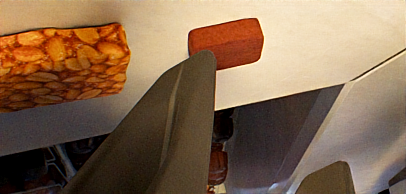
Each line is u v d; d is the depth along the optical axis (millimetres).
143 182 121
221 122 714
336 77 400
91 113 337
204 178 118
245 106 786
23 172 642
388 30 356
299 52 347
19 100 263
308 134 538
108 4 248
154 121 130
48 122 331
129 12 258
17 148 350
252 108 747
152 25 273
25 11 235
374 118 514
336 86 445
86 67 254
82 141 610
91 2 243
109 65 259
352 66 391
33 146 354
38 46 244
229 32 288
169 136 125
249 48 298
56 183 750
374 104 479
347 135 537
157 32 279
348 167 171
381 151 634
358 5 315
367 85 433
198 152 120
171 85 135
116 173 127
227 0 272
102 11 251
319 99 489
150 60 302
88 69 257
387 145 617
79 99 280
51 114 323
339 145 560
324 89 472
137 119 134
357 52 372
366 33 351
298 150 580
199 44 284
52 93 267
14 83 249
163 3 259
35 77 250
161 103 133
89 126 352
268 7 289
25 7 233
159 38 285
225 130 713
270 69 356
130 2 251
